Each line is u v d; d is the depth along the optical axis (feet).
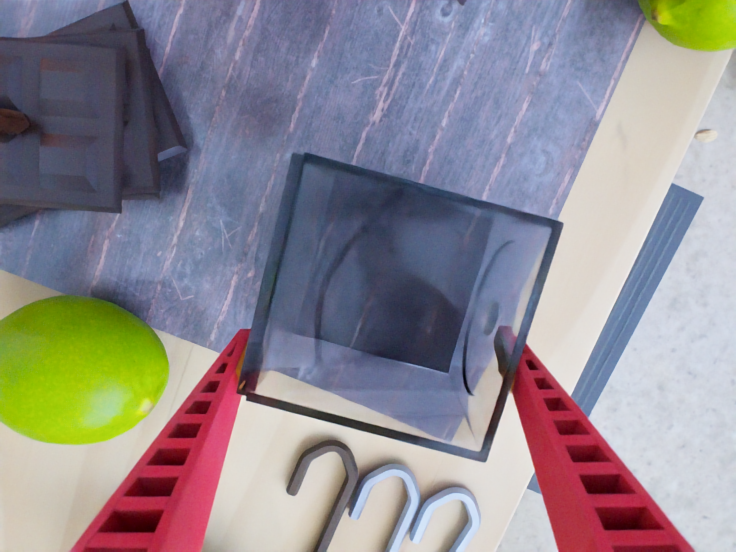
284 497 0.781
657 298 3.347
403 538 0.773
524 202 0.697
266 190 0.704
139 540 0.328
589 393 3.447
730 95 3.138
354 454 0.767
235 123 0.692
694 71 0.670
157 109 0.655
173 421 0.430
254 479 0.778
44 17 0.677
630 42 0.662
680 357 3.404
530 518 3.615
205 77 0.683
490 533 0.781
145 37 0.677
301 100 0.685
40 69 0.592
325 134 0.691
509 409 0.749
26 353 0.553
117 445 0.776
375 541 0.789
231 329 0.737
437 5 0.661
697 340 3.383
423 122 0.685
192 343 0.747
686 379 3.426
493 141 0.686
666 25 0.569
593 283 0.717
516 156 0.688
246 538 0.794
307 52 0.675
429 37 0.668
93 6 0.673
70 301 0.621
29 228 0.722
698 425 3.474
